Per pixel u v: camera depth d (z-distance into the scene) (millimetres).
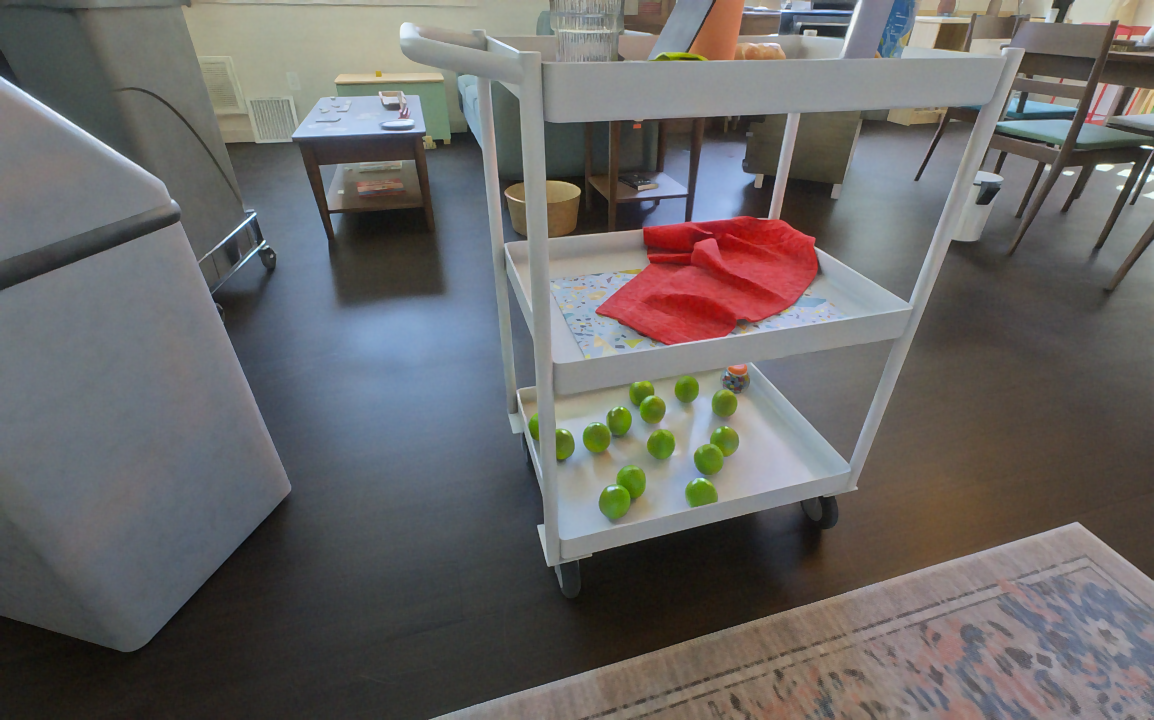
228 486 983
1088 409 1440
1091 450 1307
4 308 635
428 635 904
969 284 2073
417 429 1333
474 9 3851
